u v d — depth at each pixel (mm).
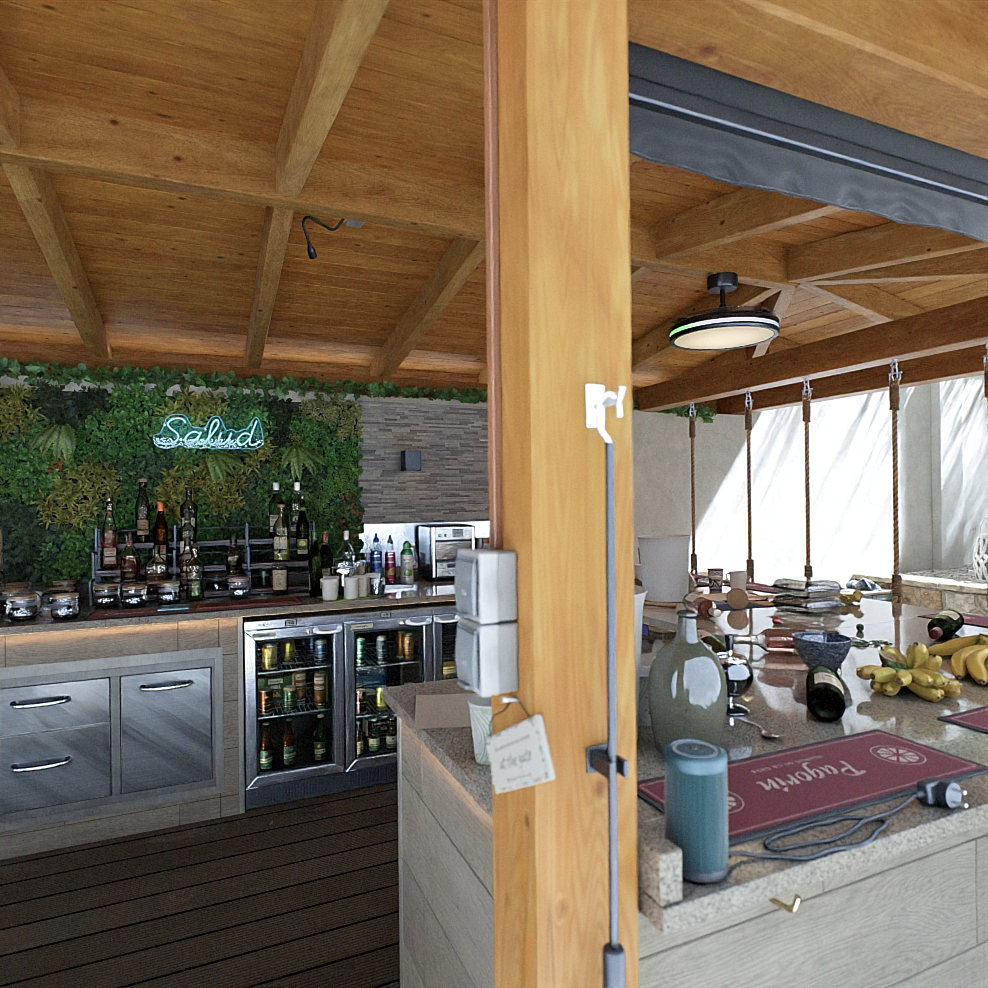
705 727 1176
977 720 1372
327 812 2963
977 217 1376
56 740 2669
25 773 2626
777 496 5440
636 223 2886
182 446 3618
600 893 771
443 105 1898
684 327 3020
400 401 4132
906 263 3053
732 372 3986
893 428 3118
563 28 758
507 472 806
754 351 4311
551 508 747
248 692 2963
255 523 3750
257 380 3758
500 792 816
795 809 992
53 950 2067
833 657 1748
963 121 1170
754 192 2395
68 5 1494
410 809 1566
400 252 3050
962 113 1146
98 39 1633
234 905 2286
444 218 2521
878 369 4086
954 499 6251
